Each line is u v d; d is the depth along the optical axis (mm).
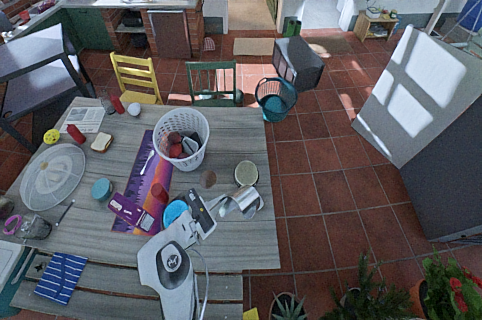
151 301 672
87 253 643
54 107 1786
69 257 767
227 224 763
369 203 1245
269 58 2819
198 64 1561
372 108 1546
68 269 729
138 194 854
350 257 997
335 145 1677
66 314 612
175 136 987
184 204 726
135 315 632
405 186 1283
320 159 1578
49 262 738
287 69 2263
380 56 2724
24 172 878
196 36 2661
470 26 2706
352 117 1920
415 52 1173
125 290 695
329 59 2742
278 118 1882
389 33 2969
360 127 1691
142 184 897
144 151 1052
